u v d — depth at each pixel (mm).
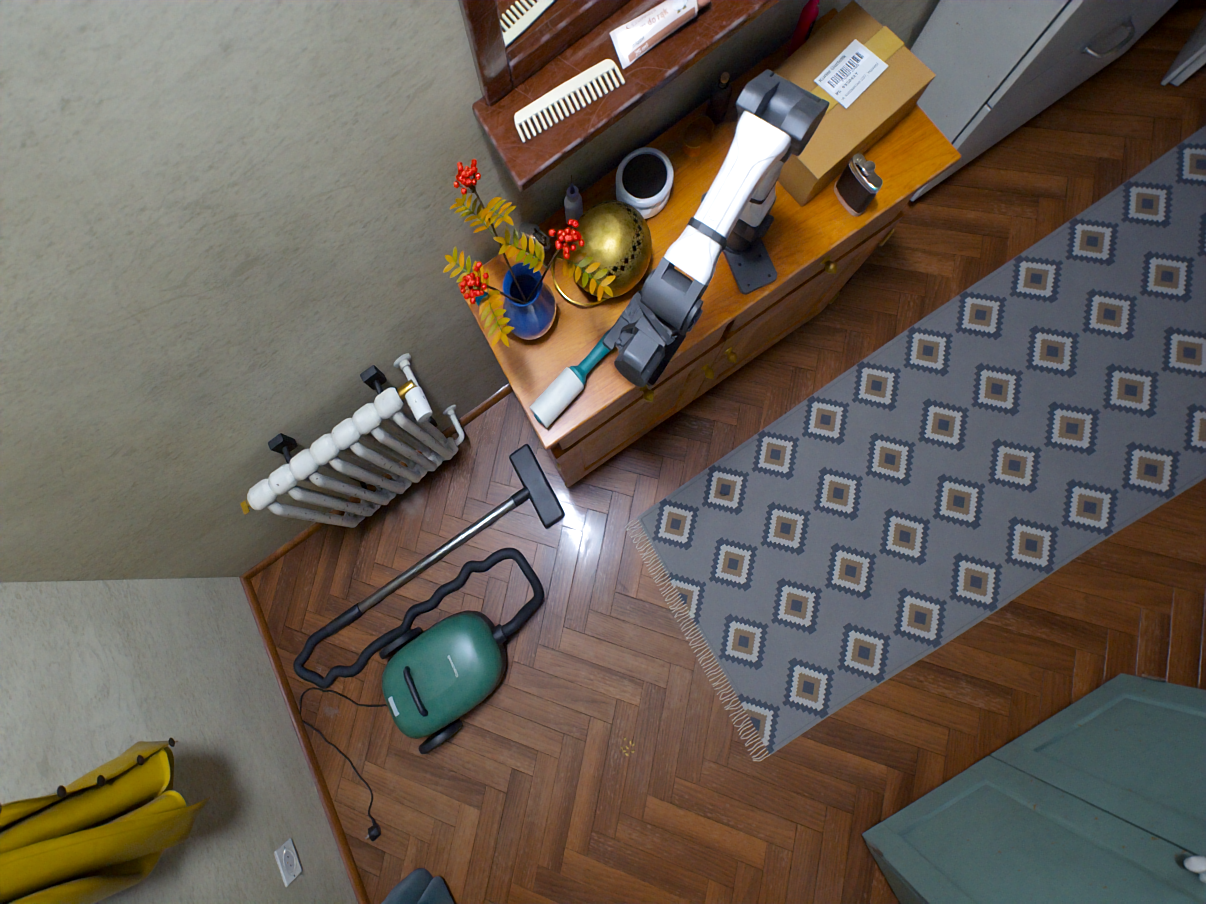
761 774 1700
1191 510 1600
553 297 1132
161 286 859
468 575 1953
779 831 1667
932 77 1042
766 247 1140
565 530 1931
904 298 1840
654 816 1737
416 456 1638
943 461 1736
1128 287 1716
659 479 1898
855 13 1090
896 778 1633
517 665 1890
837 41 1088
